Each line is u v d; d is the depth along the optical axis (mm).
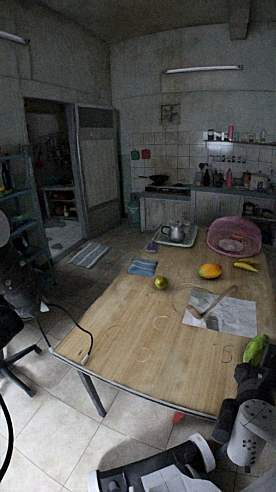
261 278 939
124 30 2277
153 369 572
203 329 702
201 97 2604
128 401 1062
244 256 1129
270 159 2564
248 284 909
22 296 359
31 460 703
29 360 1311
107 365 591
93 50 2417
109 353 633
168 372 559
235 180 2664
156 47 2479
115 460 745
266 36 1817
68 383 1168
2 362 1149
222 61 2237
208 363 572
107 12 1803
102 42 2539
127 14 1875
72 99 2331
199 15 1843
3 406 173
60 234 3488
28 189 1678
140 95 2930
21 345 1431
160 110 2918
